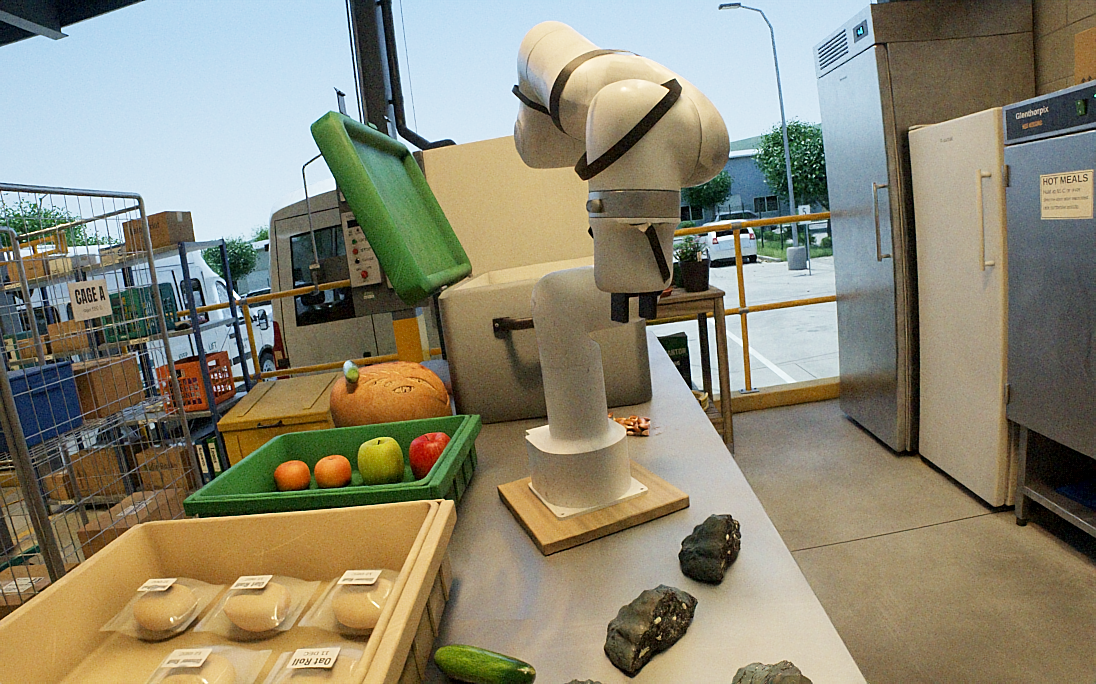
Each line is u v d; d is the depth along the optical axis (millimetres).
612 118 446
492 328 1197
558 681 479
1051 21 2181
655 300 506
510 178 1923
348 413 1145
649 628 481
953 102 2336
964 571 1758
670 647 499
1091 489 1737
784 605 523
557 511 752
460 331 1201
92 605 552
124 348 4026
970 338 2082
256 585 565
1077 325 1509
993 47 2276
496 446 1095
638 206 455
